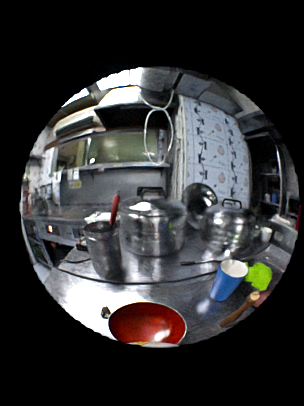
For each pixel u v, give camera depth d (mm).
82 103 822
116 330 98
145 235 448
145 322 153
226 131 870
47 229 761
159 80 483
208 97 637
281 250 315
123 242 523
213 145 882
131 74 499
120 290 267
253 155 926
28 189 825
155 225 439
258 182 1002
